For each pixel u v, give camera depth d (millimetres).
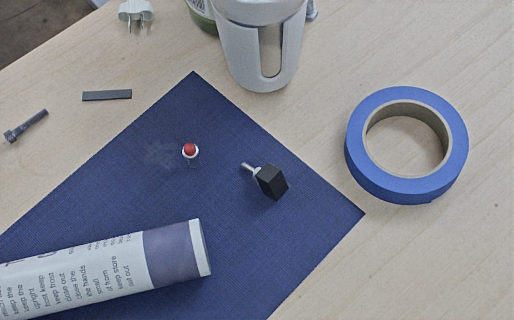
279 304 544
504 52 652
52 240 575
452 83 638
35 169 610
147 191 594
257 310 542
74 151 617
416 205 582
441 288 547
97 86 649
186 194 591
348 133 588
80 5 2053
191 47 667
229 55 589
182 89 642
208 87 642
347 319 538
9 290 506
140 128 623
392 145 609
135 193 593
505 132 612
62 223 582
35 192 599
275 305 543
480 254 560
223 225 577
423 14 676
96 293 516
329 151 608
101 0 1759
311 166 602
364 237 570
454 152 576
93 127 628
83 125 629
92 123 630
